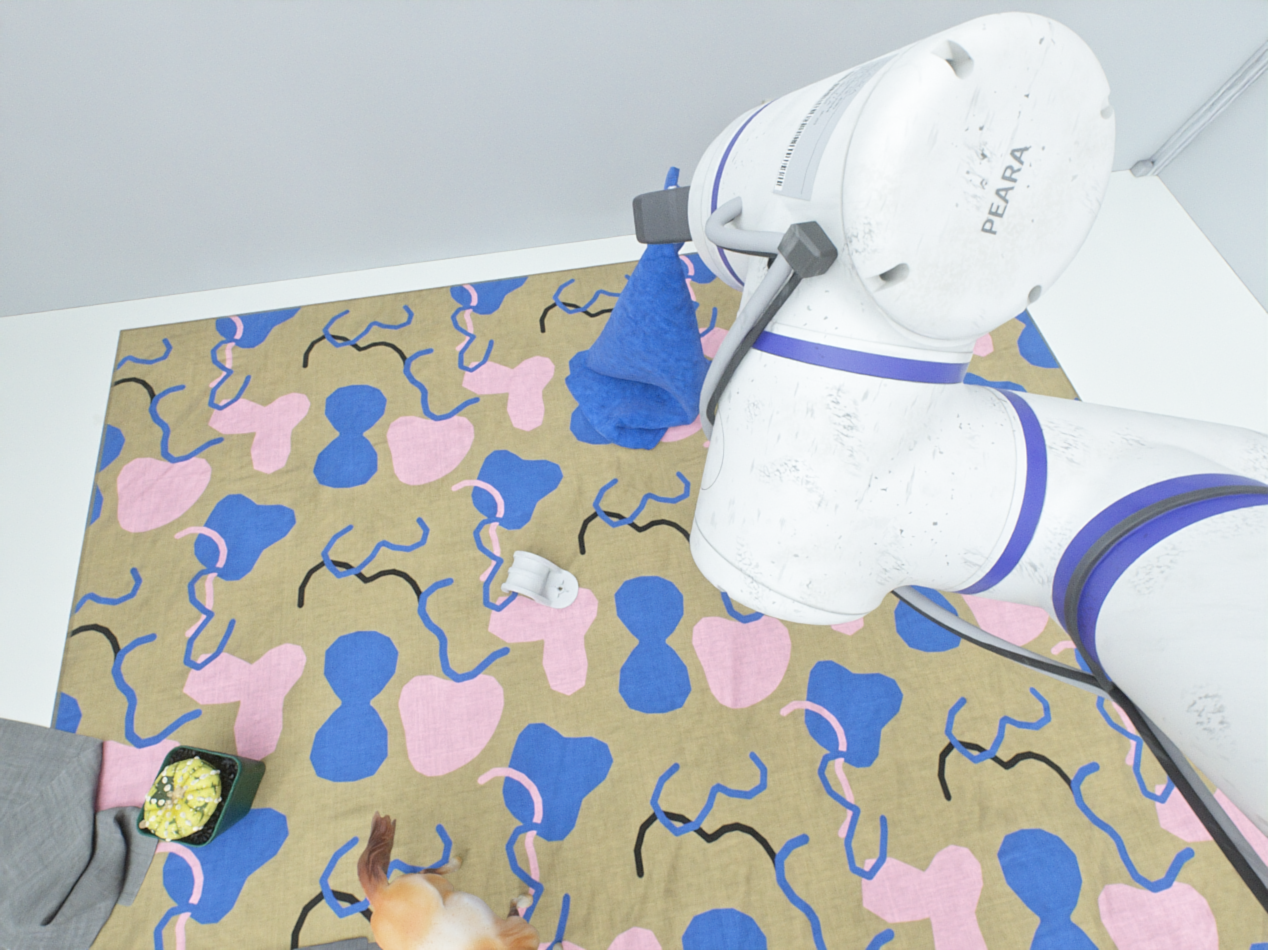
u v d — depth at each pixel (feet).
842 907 1.717
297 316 2.526
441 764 1.841
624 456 2.296
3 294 2.384
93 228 2.196
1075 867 1.774
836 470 0.743
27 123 1.826
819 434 0.735
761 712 1.929
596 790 1.823
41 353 2.419
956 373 0.726
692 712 1.923
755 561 0.824
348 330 2.504
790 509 0.778
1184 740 0.560
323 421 2.323
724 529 0.856
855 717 1.930
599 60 1.998
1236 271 2.773
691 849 1.766
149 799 1.559
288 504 2.178
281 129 1.998
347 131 2.050
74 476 2.203
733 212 0.821
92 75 1.743
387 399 2.371
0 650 1.946
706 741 1.889
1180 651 0.553
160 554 2.088
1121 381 2.509
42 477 2.198
